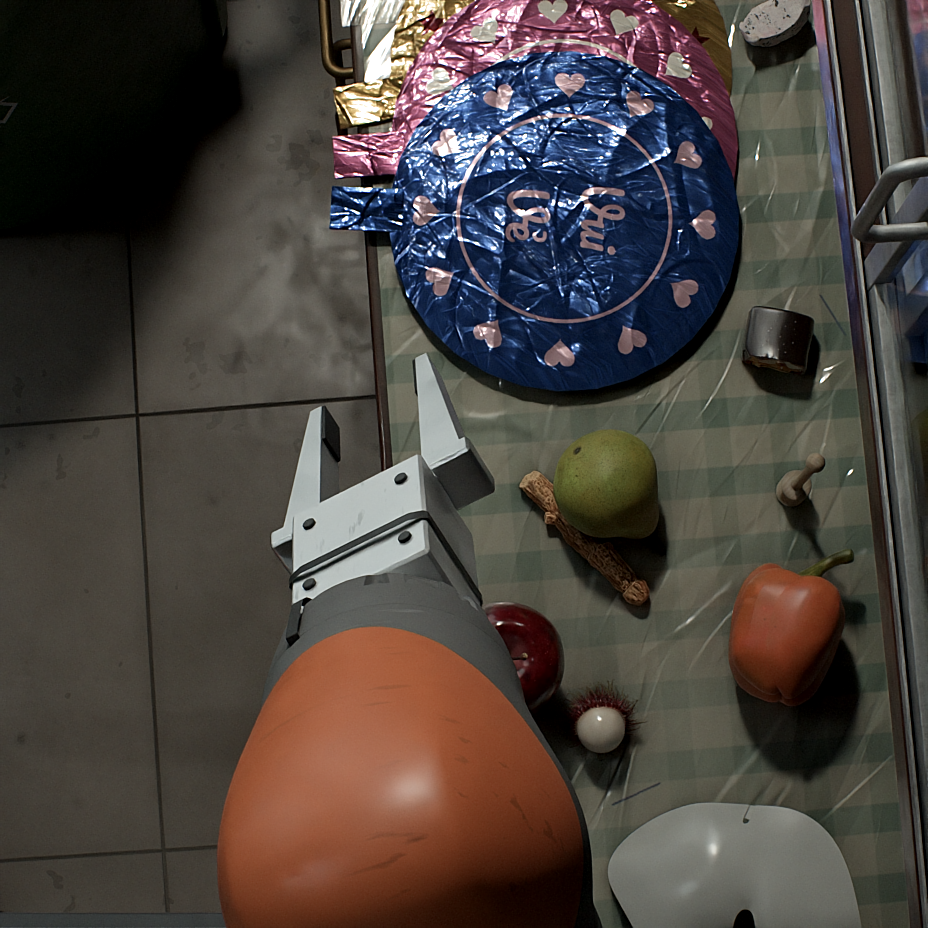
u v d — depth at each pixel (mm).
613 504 1463
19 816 2341
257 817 780
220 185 2454
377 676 824
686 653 1513
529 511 1528
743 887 1444
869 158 1165
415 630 864
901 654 1116
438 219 1547
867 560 1524
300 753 794
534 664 1435
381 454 1535
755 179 1567
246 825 782
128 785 2348
